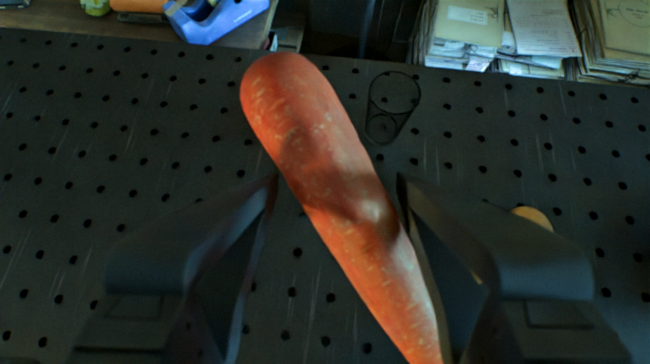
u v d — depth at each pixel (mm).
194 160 501
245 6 678
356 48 1601
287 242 453
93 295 431
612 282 426
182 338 72
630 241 445
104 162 502
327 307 422
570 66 1222
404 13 1483
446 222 93
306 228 460
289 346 406
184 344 73
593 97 530
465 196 105
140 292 74
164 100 541
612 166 486
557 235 75
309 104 126
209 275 112
